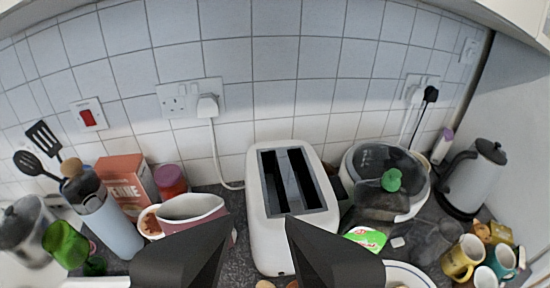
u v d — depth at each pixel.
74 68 0.348
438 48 0.499
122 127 0.468
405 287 0.379
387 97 0.578
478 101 0.581
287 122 0.566
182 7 0.345
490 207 0.559
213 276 0.097
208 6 0.356
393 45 0.477
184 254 0.070
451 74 0.567
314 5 0.392
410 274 0.415
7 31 0.150
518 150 0.448
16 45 0.260
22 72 0.300
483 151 0.444
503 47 0.436
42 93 0.349
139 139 0.500
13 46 0.257
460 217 0.522
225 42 0.409
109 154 0.504
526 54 0.364
